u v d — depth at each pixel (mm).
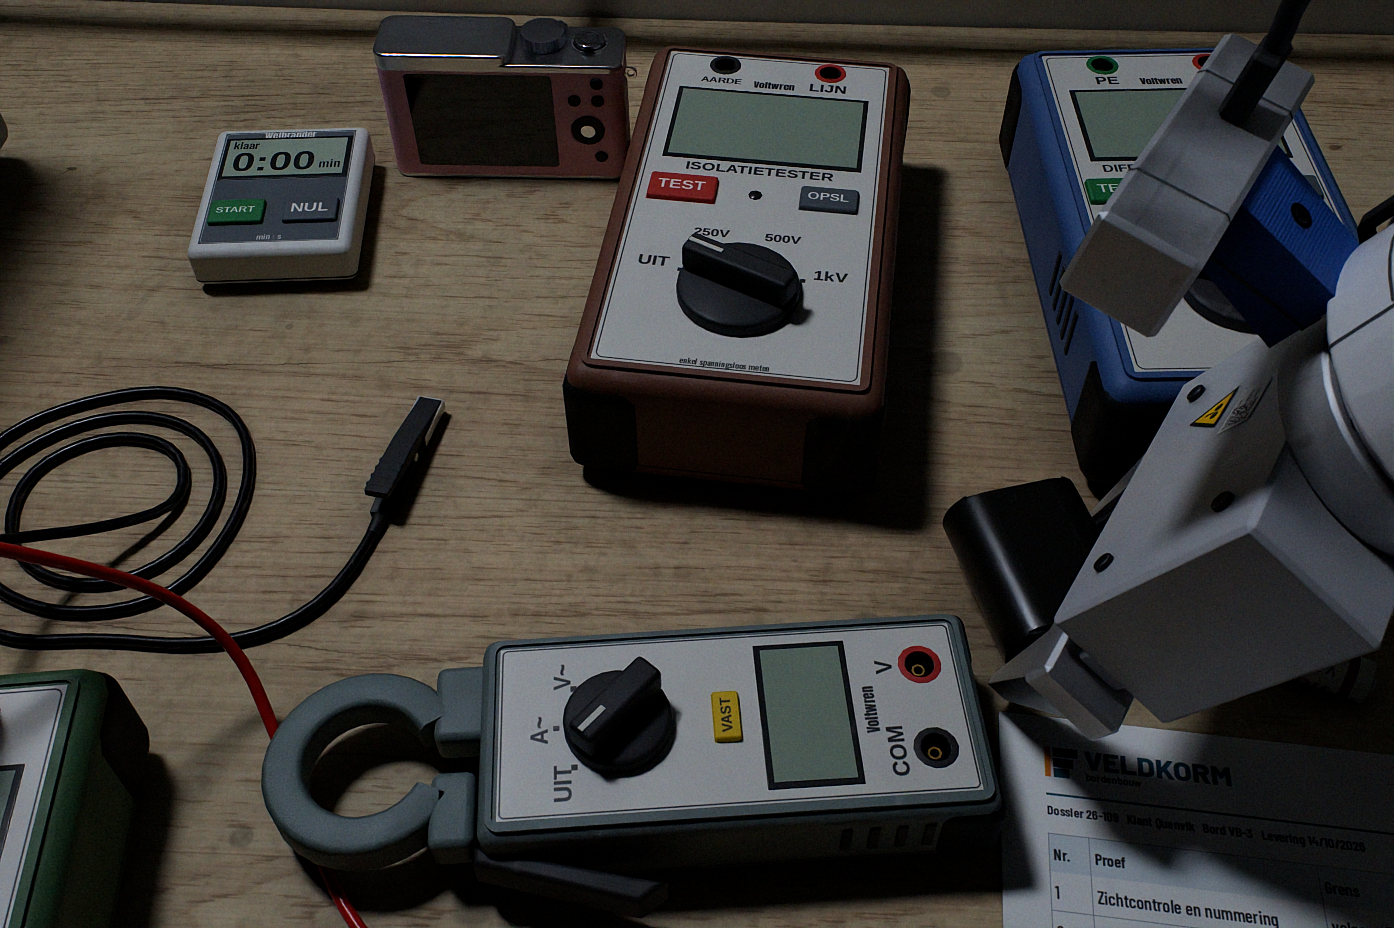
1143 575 351
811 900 408
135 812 427
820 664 419
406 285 577
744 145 545
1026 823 423
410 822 397
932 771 397
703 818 388
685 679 416
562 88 584
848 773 396
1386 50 680
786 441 477
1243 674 352
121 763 406
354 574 483
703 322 478
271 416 531
